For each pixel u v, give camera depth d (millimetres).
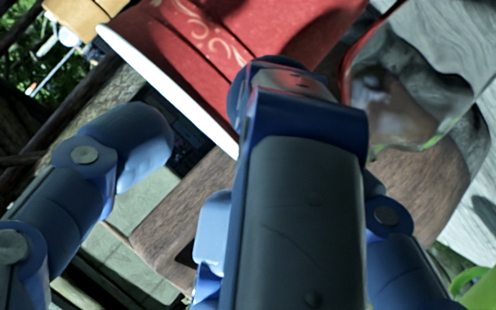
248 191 80
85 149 142
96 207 139
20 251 121
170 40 184
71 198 133
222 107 190
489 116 270
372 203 146
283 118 84
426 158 265
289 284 70
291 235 73
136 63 245
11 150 7860
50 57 18999
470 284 4545
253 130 83
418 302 130
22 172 5023
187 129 10569
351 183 79
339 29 200
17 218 127
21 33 8886
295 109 84
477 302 344
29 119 9754
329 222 75
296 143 81
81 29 638
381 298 137
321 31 194
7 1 6420
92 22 639
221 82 187
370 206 145
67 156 140
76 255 3968
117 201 3860
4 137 7813
